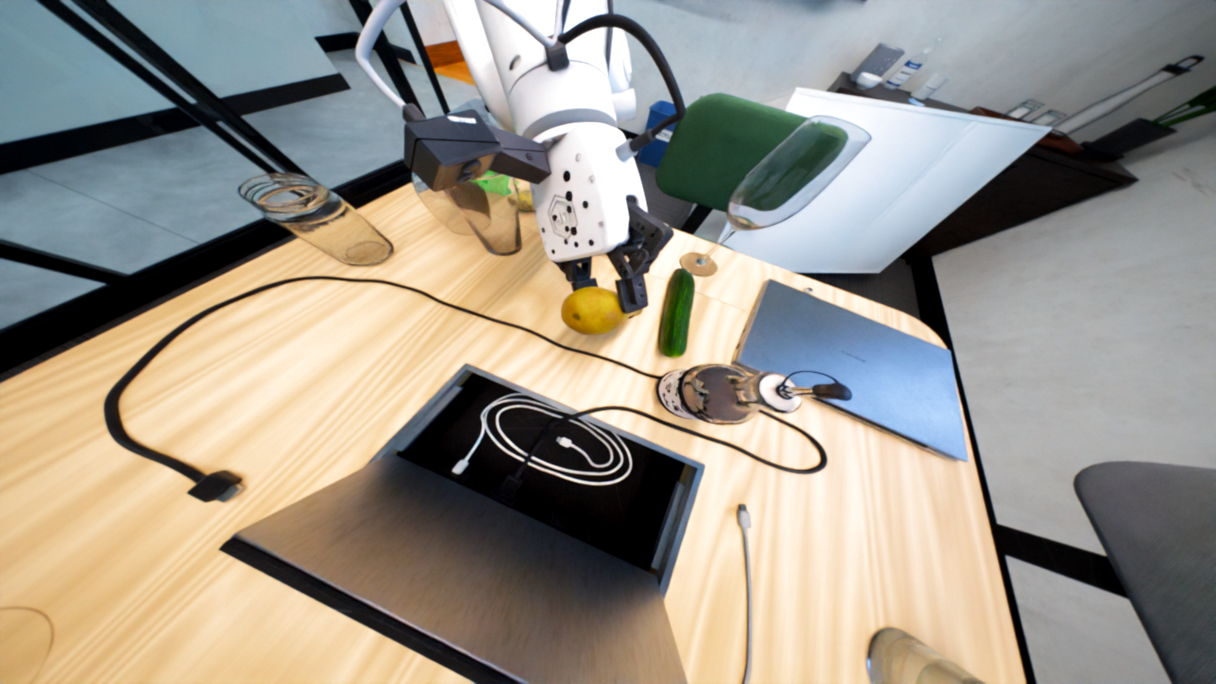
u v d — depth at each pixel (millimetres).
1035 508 803
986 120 820
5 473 188
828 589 222
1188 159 956
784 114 521
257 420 225
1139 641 593
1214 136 936
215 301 272
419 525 173
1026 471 857
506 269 349
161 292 921
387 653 171
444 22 2083
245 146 867
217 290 279
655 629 168
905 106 757
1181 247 857
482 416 350
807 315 362
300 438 223
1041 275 1117
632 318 337
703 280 391
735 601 209
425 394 255
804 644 202
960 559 248
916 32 1088
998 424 970
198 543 184
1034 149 1051
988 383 1059
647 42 105
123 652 157
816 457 278
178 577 175
